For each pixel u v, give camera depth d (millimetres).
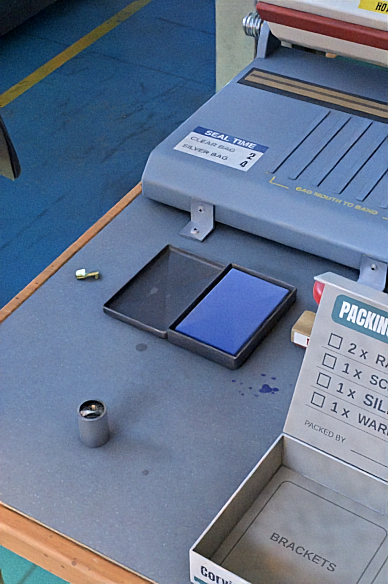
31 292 965
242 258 996
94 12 3339
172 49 3132
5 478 796
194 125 1082
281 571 724
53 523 762
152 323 923
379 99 1114
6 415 846
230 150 1043
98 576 728
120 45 3160
